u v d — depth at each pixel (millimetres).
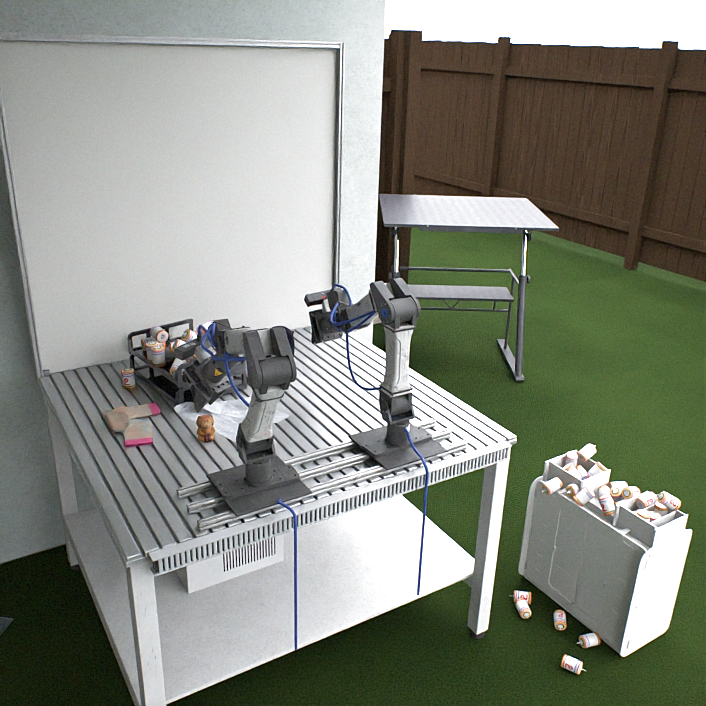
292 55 2489
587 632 2471
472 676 2285
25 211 2225
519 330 4257
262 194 2608
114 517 1728
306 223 2741
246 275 2686
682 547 2324
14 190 2171
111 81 2224
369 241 3085
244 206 2589
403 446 2003
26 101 2125
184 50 2303
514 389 4186
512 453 3533
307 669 2290
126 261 2439
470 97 7917
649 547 2247
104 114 2246
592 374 4410
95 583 2267
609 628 2401
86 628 2418
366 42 2764
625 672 2318
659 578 2311
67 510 2575
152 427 2126
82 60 2164
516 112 7401
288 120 2563
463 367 4447
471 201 4443
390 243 4902
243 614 2165
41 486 2676
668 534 2251
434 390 2409
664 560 2287
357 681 2253
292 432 2124
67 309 2393
